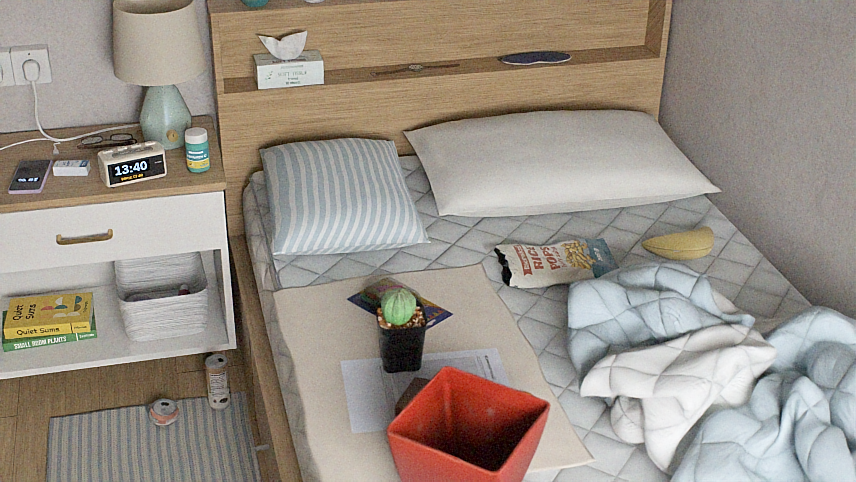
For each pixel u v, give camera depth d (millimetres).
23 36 2689
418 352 2096
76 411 2747
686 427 1829
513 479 1746
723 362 1850
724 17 2708
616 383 1896
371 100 2855
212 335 2842
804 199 2460
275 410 2338
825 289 2420
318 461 1906
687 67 2922
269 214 2628
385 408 2026
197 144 2577
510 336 2223
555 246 2473
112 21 2725
